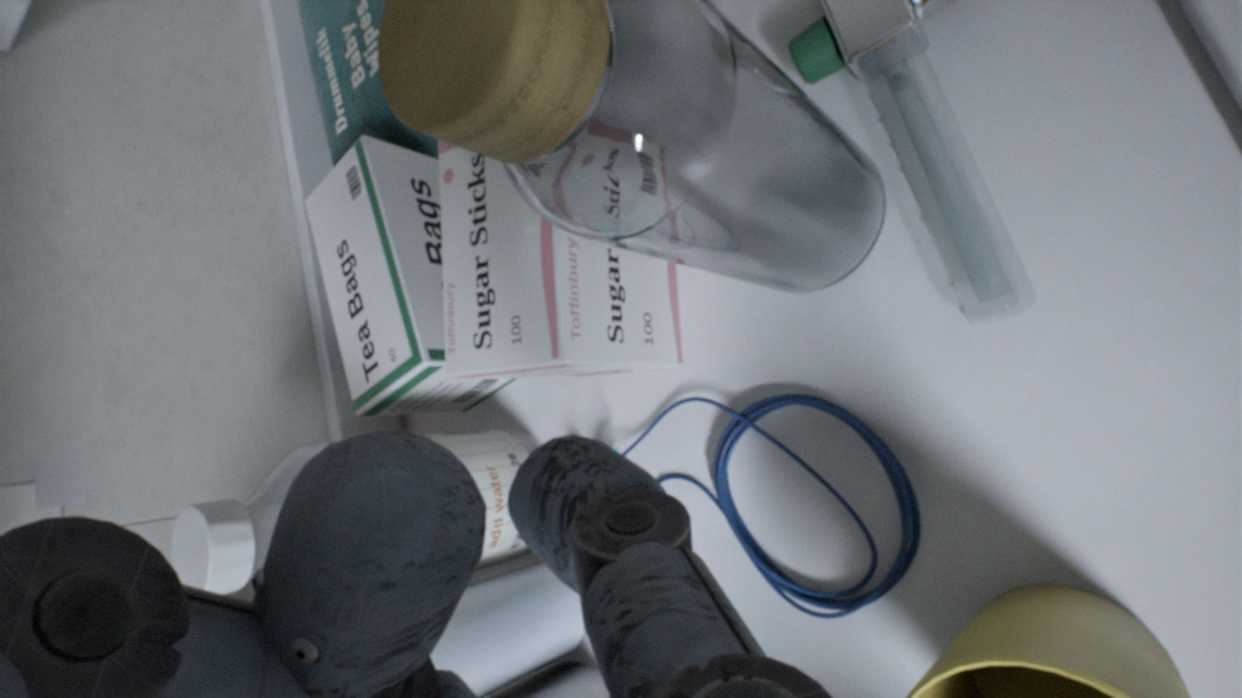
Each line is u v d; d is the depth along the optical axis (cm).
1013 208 24.5
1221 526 20.7
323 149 48.7
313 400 42.3
